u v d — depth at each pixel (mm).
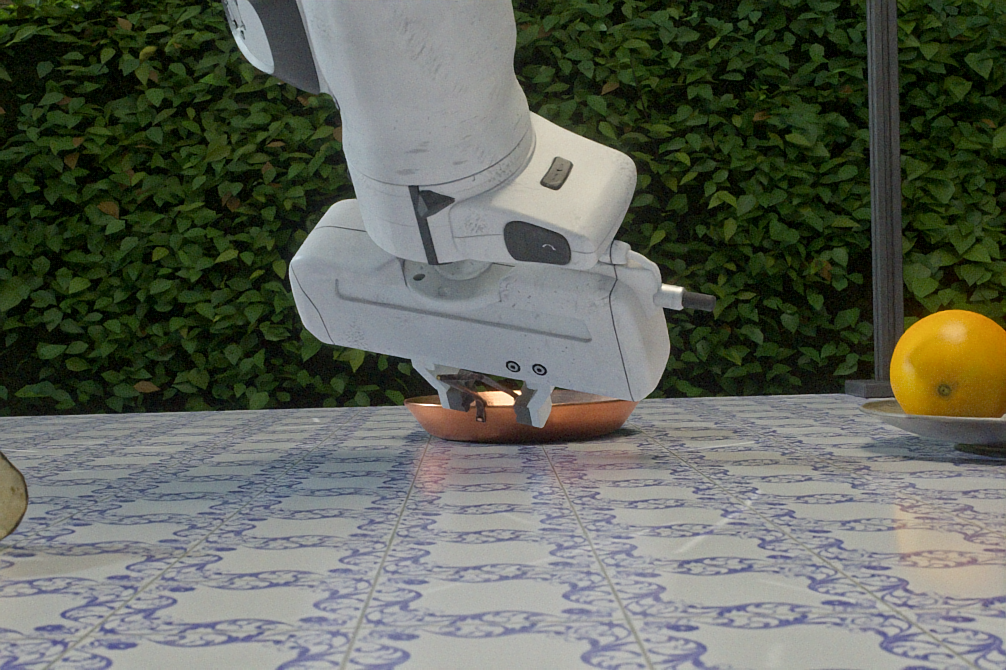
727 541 441
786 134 2573
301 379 2418
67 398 2506
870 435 786
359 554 435
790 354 2516
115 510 553
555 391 918
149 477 668
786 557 410
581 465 671
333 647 313
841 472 616
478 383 2585
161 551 451
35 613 358
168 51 2463
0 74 2545
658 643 308
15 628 341
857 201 2506
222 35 2488
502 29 579
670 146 2408
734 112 2551
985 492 539
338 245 700
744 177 2508
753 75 2566
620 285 652
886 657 291
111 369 2631
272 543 461
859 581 372
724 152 2392
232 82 2595
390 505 546
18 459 777
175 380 2479
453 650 307
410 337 722
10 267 2506
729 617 332
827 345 2476
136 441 876
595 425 802
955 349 674
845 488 561
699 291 2638
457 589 375
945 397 677
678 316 2514
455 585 381
